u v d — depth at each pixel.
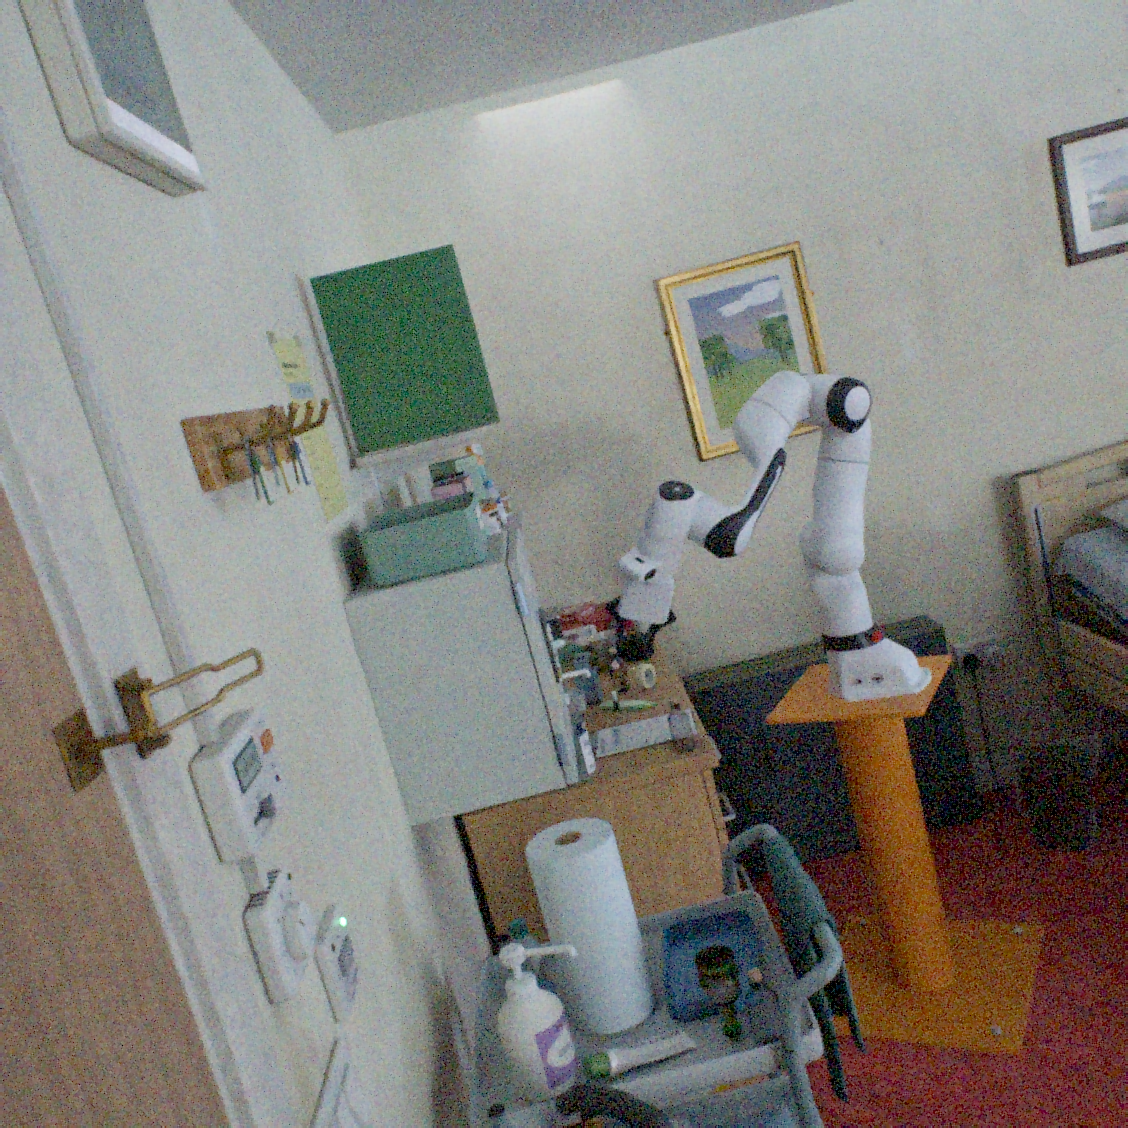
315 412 1.745
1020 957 2.597
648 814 2.047
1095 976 2.490
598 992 1.405
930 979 2.545
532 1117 1.276
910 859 2.490
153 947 0.743
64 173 0.956
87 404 0.858
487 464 3.210
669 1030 1.397
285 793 1.004
